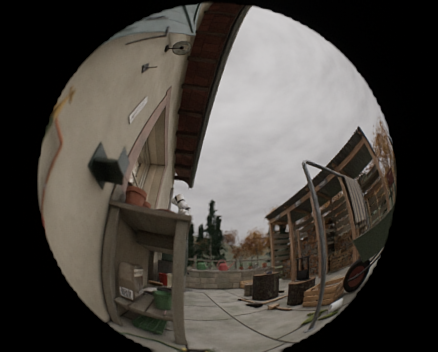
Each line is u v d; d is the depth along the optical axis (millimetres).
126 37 197
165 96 1380
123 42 218
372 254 277
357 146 1499
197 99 2659
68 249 213
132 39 260
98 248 485
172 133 2630
